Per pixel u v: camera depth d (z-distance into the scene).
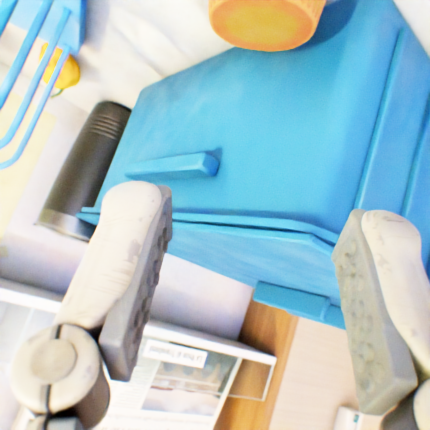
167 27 0.317
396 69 0.220
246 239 0.213
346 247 0.083
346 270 0.081
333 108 0.205
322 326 0.954
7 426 0.508
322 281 0.274
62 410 0.053
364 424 1.093
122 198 0.077
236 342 0.713
